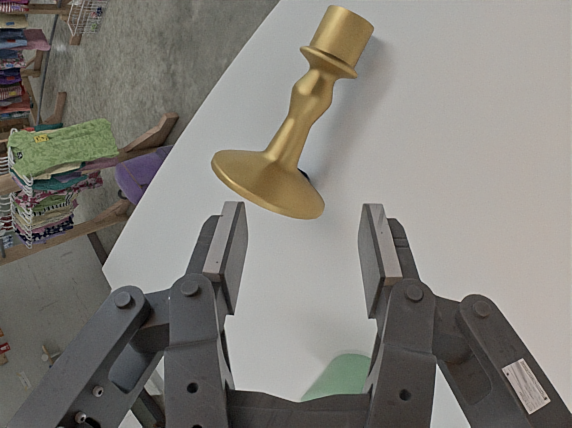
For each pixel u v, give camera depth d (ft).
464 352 0.254
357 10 0.669
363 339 0.923
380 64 0.680
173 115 5.650
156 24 5.470
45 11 5.930
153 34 5.594
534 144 0.535
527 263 0.596
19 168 3.643
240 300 1.224
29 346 7.148
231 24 4.465
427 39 0.602
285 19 0.782
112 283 2.093
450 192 0.668
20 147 3.769
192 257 0.332
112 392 0.232
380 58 0.675
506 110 0.551
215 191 1.130
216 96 1.003
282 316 1.107
